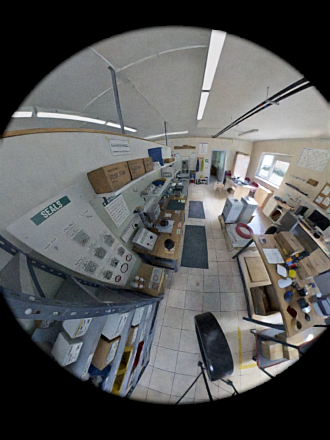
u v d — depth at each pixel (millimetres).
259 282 864
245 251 1522
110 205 615
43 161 144
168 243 874
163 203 1679
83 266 339
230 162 3868
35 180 132
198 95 704
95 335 104
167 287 1188
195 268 1424
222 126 1867
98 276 438
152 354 411
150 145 1128
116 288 563
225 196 3599
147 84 465
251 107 694
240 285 1038
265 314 436
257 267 1042
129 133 2117
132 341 266
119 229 739
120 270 679
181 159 4352
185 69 299
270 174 2339
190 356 390
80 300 182
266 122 944
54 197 214
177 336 607
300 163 1047
